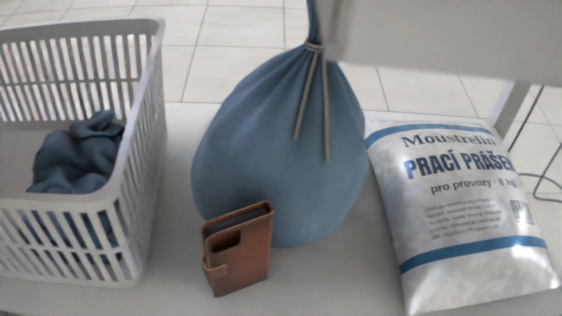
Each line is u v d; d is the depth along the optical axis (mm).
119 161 437
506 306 604
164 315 564
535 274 597
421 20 120
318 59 526
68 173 629
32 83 705
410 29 123
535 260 600
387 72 1384
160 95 688
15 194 393
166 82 1261
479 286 581
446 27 122
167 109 855
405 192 663
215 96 1231
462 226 607
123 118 782
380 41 126
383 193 708
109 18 642
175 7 1591
